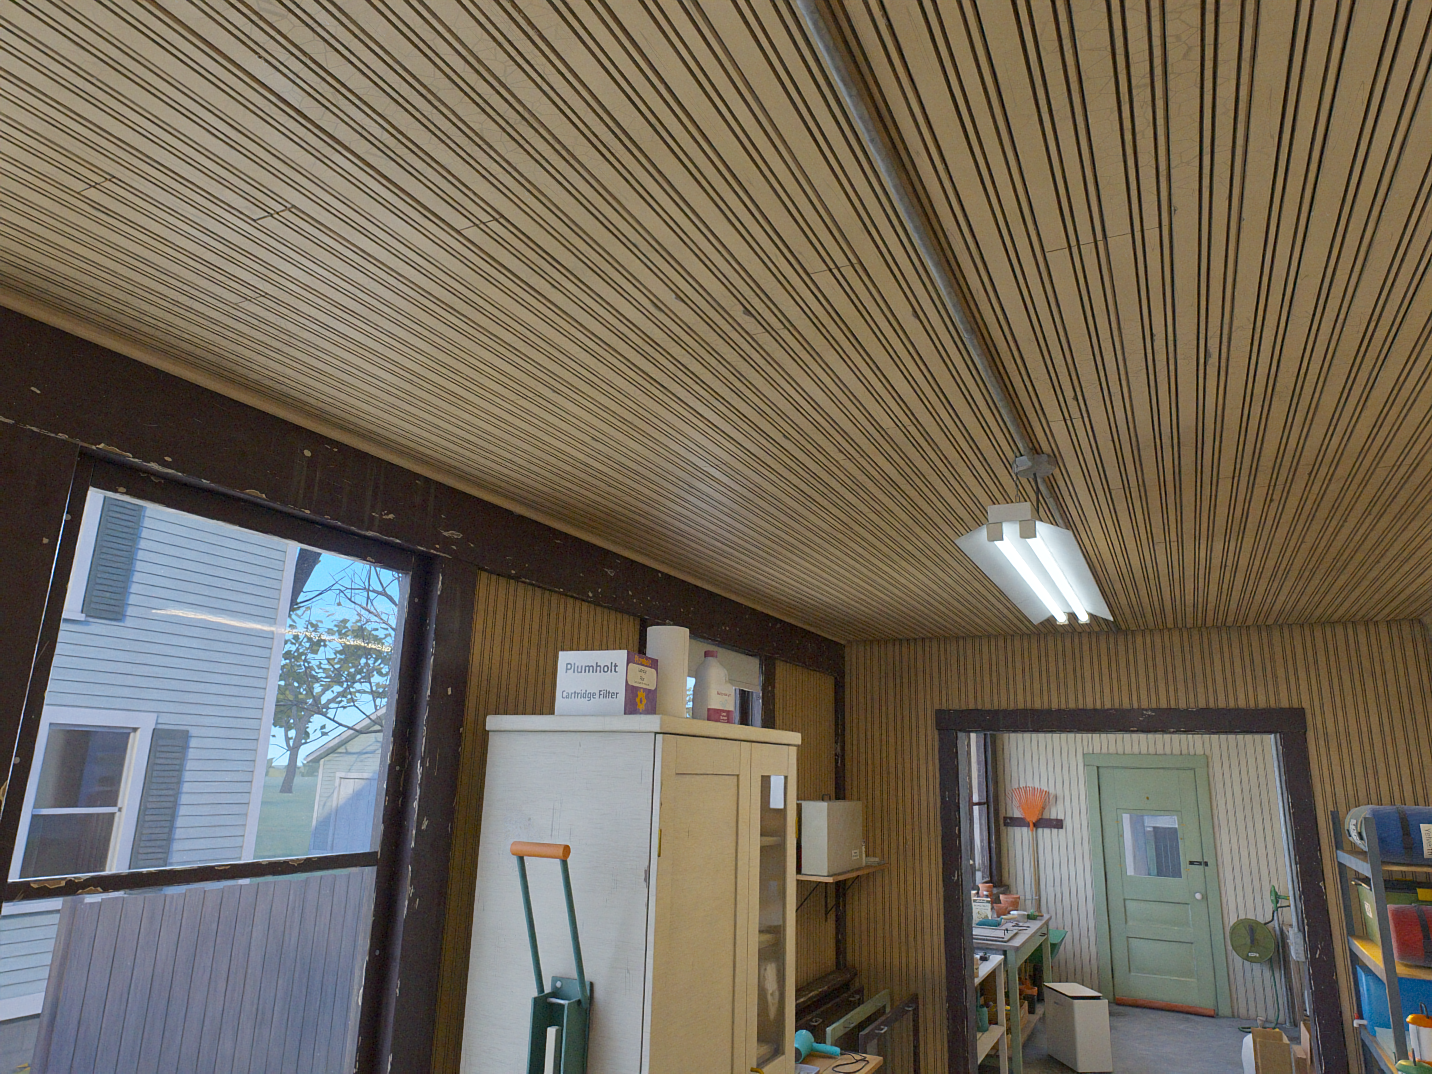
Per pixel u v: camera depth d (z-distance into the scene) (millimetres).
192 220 1311
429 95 1051
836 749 5029
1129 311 1488
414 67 1008
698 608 3662
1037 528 2027
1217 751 8270
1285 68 977
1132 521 2690
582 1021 2073
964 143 1105
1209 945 7959
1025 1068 6241
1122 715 4502
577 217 1275
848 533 2906
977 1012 5632
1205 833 8147
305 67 1013
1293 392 1786
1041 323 1536
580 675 2405
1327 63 973
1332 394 1781
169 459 1759
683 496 2560
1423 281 1377
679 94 1037
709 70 1000
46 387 1575
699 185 1199
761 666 4191
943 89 1020
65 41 985
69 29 972
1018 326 1548
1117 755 8600
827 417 1965
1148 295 1450
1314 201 1199
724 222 1276
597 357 1704
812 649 4764
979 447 2118
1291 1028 7462
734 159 1145
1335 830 3977
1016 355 1653
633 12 927
